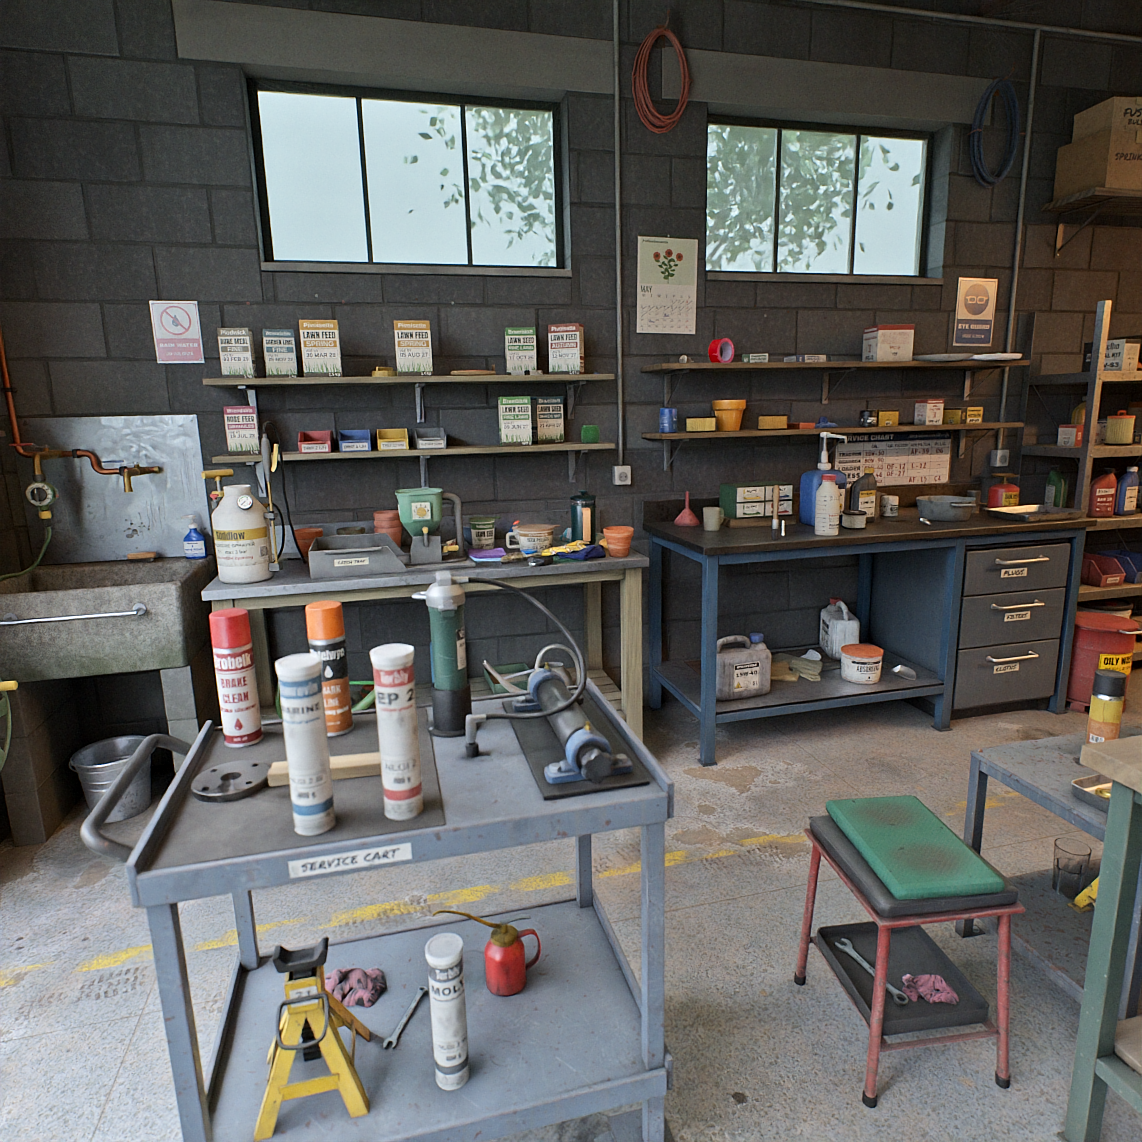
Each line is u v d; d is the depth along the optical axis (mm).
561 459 3226
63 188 2598
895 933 1788
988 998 1760
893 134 3442
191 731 2559
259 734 1357
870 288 3433
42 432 2720
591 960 1495
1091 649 3284
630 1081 1218
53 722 2628
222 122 2677
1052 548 3173
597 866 2308
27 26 2488
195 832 1061
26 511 2756
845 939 1762
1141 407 3821
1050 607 3232
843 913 2067
